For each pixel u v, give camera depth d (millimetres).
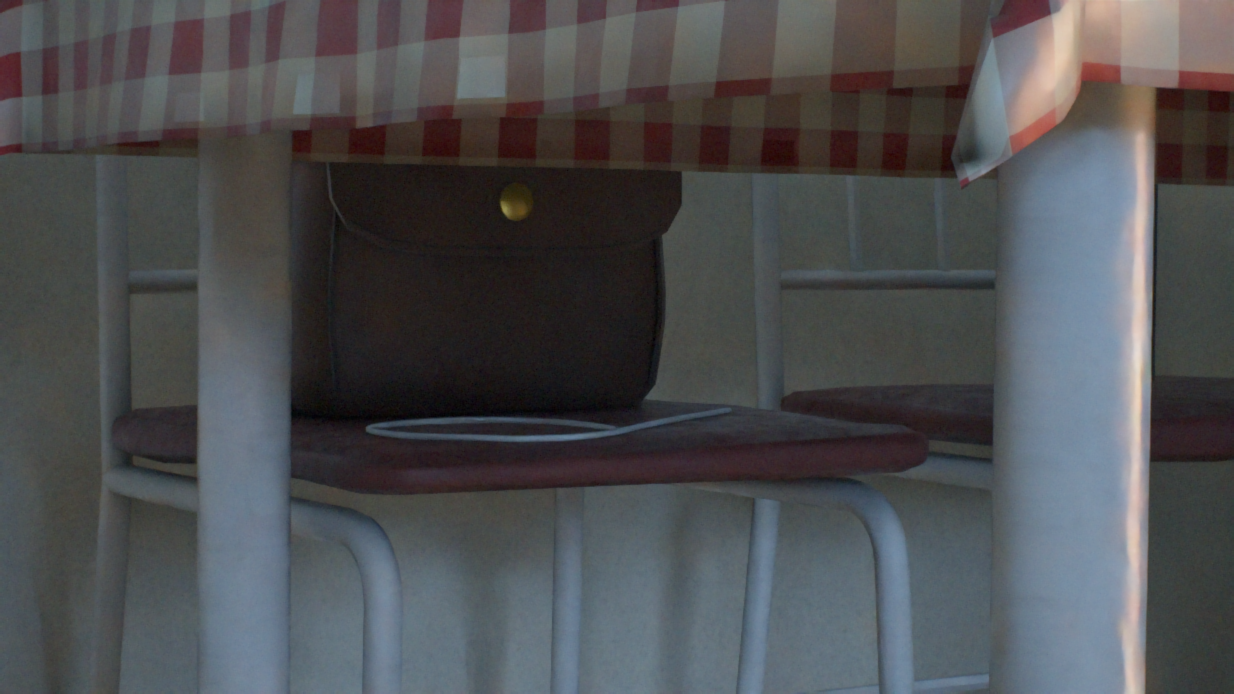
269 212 1306
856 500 1553
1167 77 691
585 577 2079
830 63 726
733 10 761
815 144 1635
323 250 1508
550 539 2058
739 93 755
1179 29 693
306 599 1939
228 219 1301
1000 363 783
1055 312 766
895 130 1683
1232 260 2243
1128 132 765
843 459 1477
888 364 2246
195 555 1887
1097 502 766
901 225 2248
